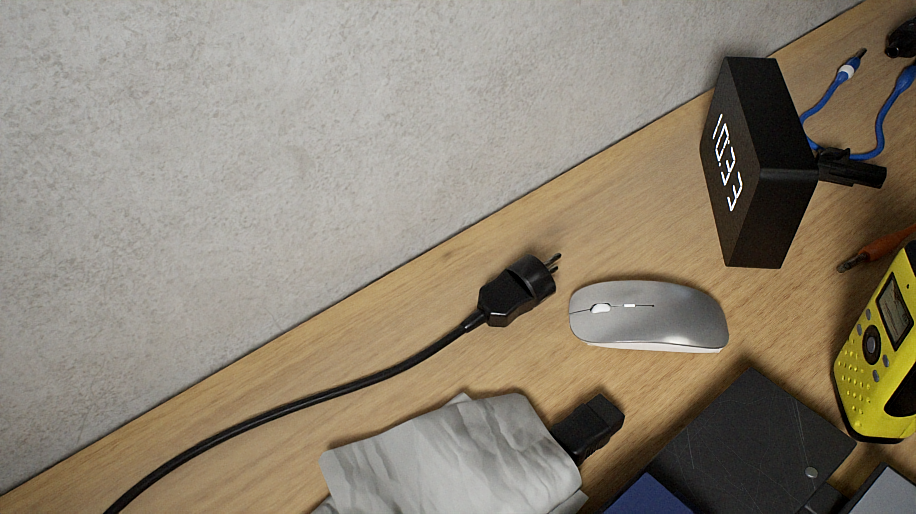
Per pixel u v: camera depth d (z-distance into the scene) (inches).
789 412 18.48
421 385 20.70
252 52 16.81
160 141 16.59
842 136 28.26
